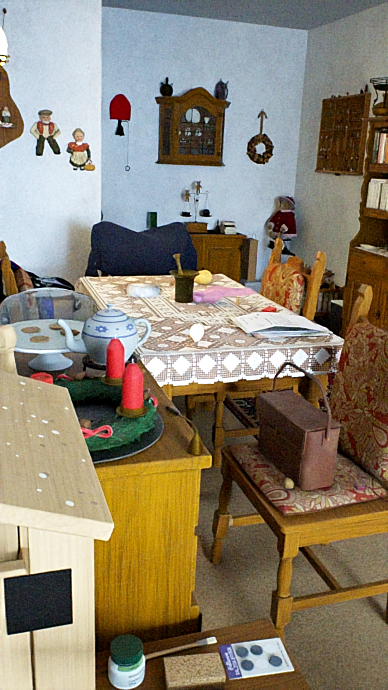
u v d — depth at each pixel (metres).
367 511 1.727
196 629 1.349
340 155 5.272
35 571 0.658
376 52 4.753
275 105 5.846
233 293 2.944
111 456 1.173
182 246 3.548
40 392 0.967
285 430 1.788
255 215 6.111
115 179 5.589
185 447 1.236
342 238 5.367
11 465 0.700
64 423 0.882
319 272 2.718
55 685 0.711
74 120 3.850
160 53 5.389
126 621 1.279
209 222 5.985
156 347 2.088
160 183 5.726
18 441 0.767
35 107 3.759
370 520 1.740
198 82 5.563
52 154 3.869
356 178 5.112
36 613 0.671
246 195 6.021
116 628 1.276
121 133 5.393
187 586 1.301
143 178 5.664
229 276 5.831
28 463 0.721
